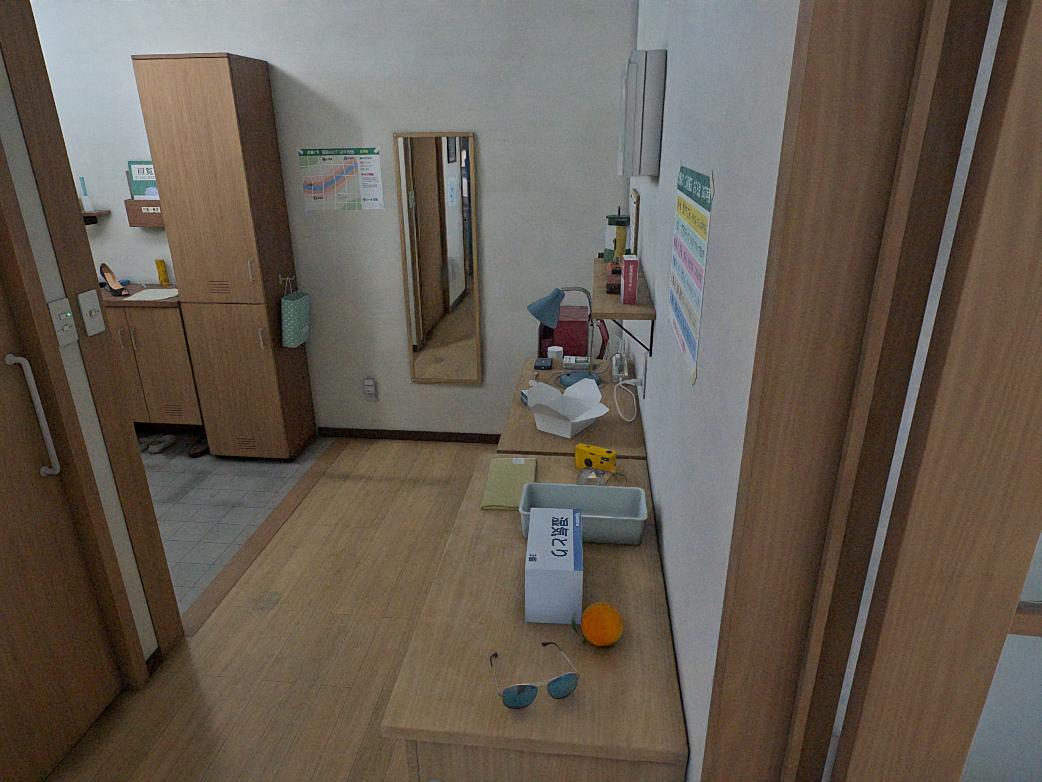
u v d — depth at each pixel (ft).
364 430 13.606
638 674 3.731
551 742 3.340
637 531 4.833
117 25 11.318
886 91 1.766
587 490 5.234
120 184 12.337
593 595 4.372
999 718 2.324
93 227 12.711
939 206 1.852
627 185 11.295
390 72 11.082
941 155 1.805
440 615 4.207
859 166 1.839
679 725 3.408
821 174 1.858
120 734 6.956
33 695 6.282
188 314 11.678
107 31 11.373
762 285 2.172
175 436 13.753
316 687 7.519
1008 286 1.766
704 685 2.963
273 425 12.302
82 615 6.864
